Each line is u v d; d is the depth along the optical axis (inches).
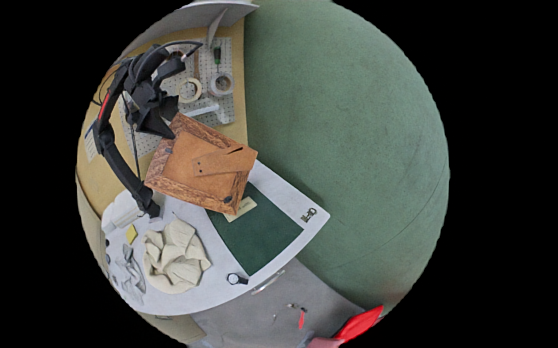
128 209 10.20
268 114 20.33
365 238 12.58
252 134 27.53
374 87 5.70
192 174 8.36
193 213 14.77
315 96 12.00
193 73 13.42
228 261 10.27
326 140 13.84
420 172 4.00
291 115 16.53
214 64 14.50
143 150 14.43
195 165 8.25
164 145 6.93
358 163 11.28
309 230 13.08
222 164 9.59
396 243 7.16
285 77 13.60
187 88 14.59
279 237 12.03
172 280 6.88
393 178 7.66
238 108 24.30
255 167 23.03
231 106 22.24
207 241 11.87
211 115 20.72
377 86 5.33
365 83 6.28
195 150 8.51
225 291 7.54
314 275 31.23
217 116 21.64
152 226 11.89
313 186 19.03
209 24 6.55
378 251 10.23
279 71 13.66
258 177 20.79
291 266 35.34
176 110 7.62
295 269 34.23
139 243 8.96
